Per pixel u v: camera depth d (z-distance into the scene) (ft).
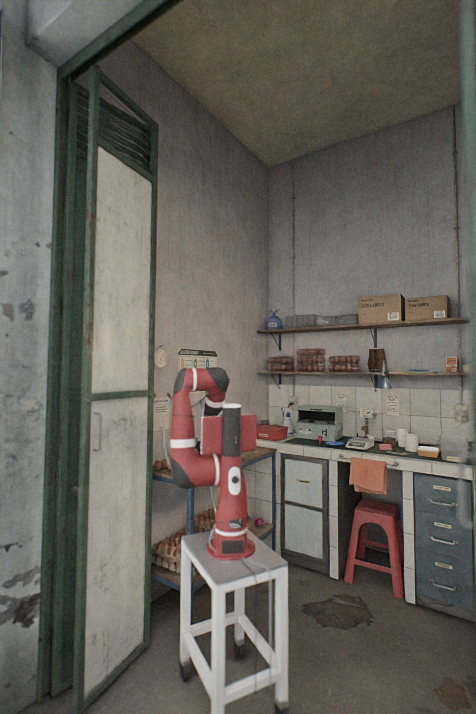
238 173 10.100
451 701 5.021
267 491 8.946
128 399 5.694
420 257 9.025
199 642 6.083
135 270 5.889
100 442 4.979
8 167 4.854
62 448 5.187
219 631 4.329
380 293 9.509
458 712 4.859
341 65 7.658
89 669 4.947
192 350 8.319
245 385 10.134
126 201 5.744
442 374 8.014
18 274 4.926
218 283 9.211
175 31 6.909
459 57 7.447
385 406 9.293
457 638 6.206
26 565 4.921
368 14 6.559
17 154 4.953
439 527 6.876
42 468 5.129
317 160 10.654
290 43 7.149
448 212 8.733
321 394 10.240
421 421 8.828
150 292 6.183
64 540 5.170
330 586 7.683
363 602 7.156
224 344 9.361
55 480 5.260
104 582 5.197
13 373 4.844
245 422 5.371
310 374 10.469
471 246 2.548
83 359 4.966
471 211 2.557
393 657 5.787
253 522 8.826
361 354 9.705
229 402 9.481
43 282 5.204
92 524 5.031
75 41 4.990
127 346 5.704
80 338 5.456
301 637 6.210
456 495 6.750
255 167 10.877
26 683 4.885
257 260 10.843
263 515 8.976
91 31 4.841
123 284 5.655
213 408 5.619
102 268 5.286
